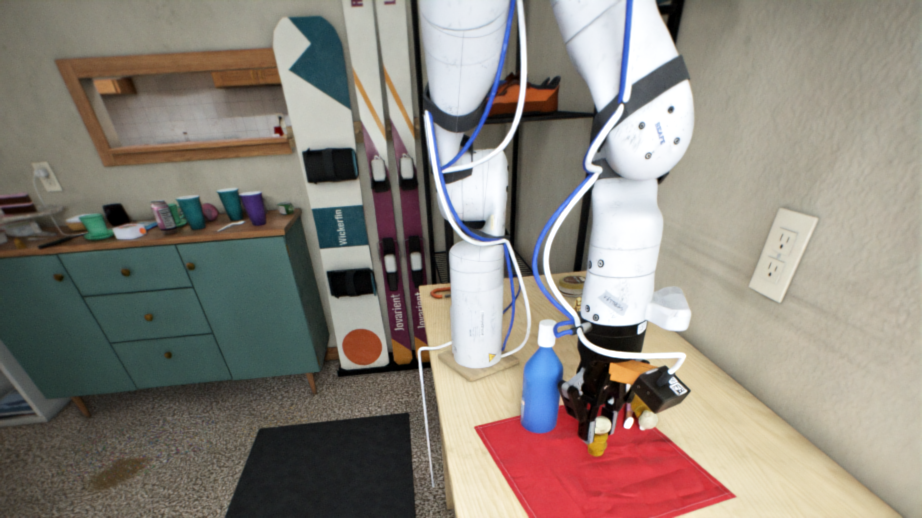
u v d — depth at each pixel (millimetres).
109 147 1910
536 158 1649
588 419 548
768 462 576
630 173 380
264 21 1731
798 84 568
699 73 744
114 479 1899
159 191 2041
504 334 918
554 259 1573
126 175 1988
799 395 618
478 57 442
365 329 2430
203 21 1711
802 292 595
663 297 469
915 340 467
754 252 669
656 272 938
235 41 1757
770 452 591
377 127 1945
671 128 349
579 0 326
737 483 549
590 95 1153
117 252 1783
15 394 2433
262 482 1833
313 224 2205
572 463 591
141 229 1803
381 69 1864
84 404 2269
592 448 591
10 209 1815
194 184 2040
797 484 543
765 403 680
